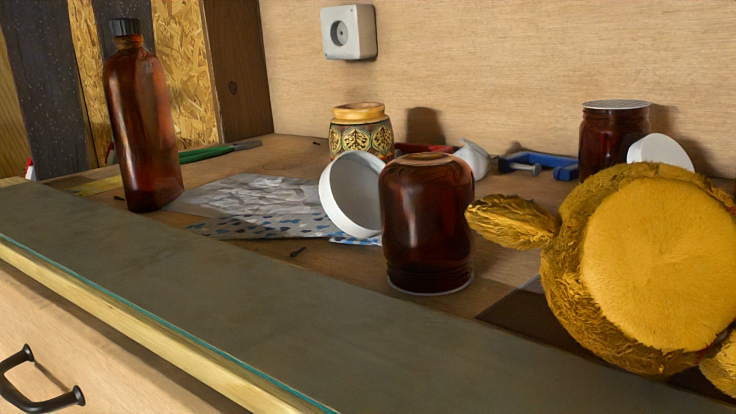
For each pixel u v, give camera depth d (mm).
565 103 739
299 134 1098
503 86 791
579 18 700
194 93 1365
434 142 893
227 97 1054
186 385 328
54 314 449
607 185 263
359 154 476
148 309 378
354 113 742
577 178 683
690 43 629
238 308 370
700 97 637
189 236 512
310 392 279
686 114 650
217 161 920
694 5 618
